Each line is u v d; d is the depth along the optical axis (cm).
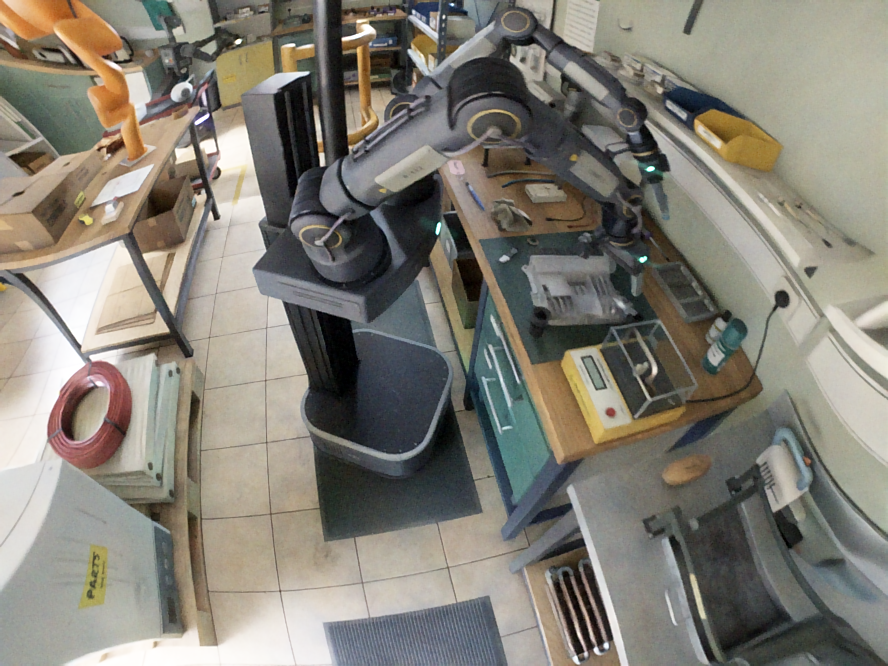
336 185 59.0
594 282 98.3
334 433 141.0
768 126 65.3
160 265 192.9
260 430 166.7
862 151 51.7
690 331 95.0
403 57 363.3
